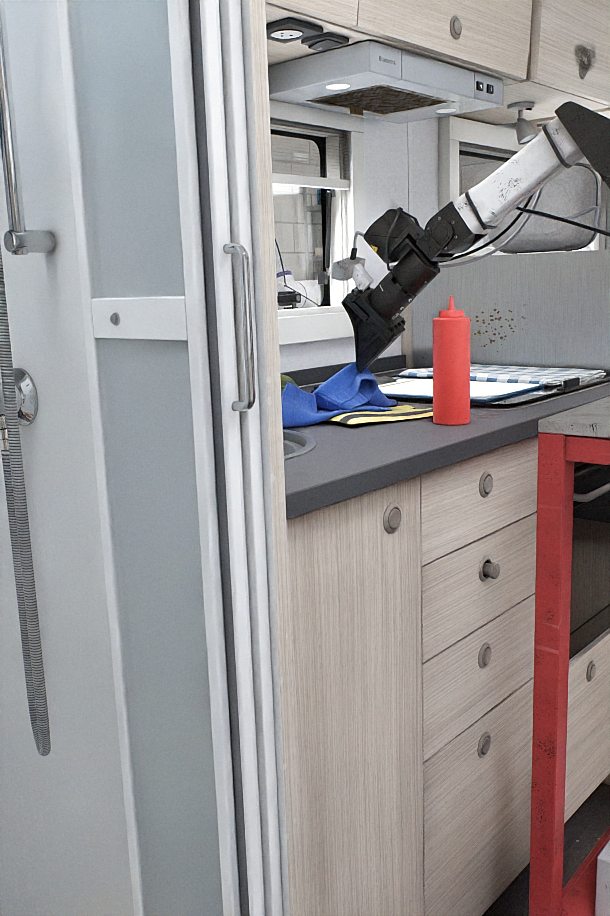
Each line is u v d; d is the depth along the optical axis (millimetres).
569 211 1806
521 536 1376
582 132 1120
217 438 794
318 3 1290
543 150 1166
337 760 1061
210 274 763
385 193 2006
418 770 1210
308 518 971
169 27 726
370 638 1088
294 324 1766
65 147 944
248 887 881
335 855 1079
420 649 1181
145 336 822
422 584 1168
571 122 1124
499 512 1312
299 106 1711
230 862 873
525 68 1773
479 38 1626
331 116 1786
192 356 778
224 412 783
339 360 1942
